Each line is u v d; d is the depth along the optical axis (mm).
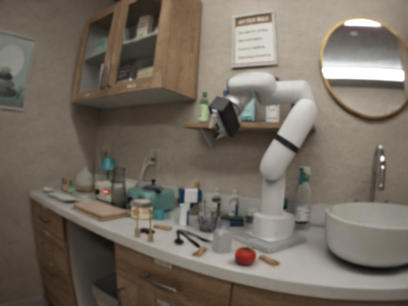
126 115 1651
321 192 1028
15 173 1233
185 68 1265
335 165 1001
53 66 1429
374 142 909
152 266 776
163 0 1145
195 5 1313
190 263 676
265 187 843
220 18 1316
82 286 1137
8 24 1057
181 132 1416
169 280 739
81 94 1458
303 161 1078
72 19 1493
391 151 863
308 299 520
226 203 1243
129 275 833
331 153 1013
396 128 851
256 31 1200
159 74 1124
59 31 1419
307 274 557
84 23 1594
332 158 1010
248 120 1221
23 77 1234
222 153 1285
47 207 1139
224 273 621
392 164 858
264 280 564
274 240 784
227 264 646
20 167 1266
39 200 1199
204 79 1355
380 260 466
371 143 916
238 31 1252
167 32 1123
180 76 1232
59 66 1471
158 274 762
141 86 1178
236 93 855
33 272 1275
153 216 1124
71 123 1609
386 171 873
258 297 590
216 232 744
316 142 1050
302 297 529
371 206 784
